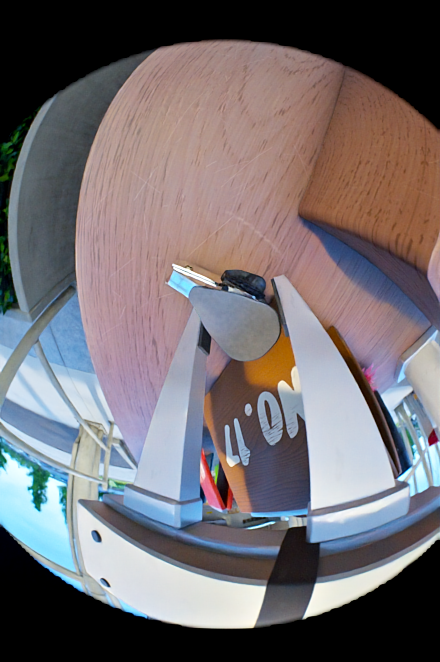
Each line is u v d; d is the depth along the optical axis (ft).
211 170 0.223
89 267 0.297
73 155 0.771
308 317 0.217
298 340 0.204
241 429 0.452
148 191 0.231
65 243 1.549
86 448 5.054
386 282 0.406
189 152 0.195
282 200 0.268
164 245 0.304
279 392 0.363
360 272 0.381
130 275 0.330
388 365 0.781
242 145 0.193
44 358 1.734
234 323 0.274
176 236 0.296
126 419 0.752
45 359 1.759
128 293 0.355
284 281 0.277
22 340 1.256
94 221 0.240
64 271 1.741
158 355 0.487
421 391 0.606
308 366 0.180
